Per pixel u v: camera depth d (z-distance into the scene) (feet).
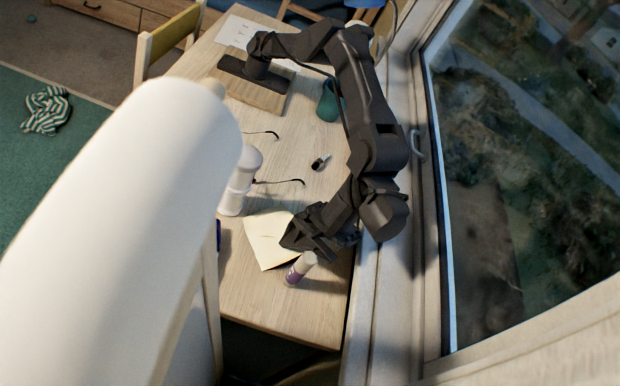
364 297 2.019
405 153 1.762
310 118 3.174
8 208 3.794
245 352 2.497
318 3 7.156
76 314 0.349
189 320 1.107
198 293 1.157
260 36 2.719
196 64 3.033
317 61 2.116
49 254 0.371
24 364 0.292
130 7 6.187
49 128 4.515
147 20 6.370
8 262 0.367
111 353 0.365
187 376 1.262
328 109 3.114
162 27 2.978
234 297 1.975
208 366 1.780
